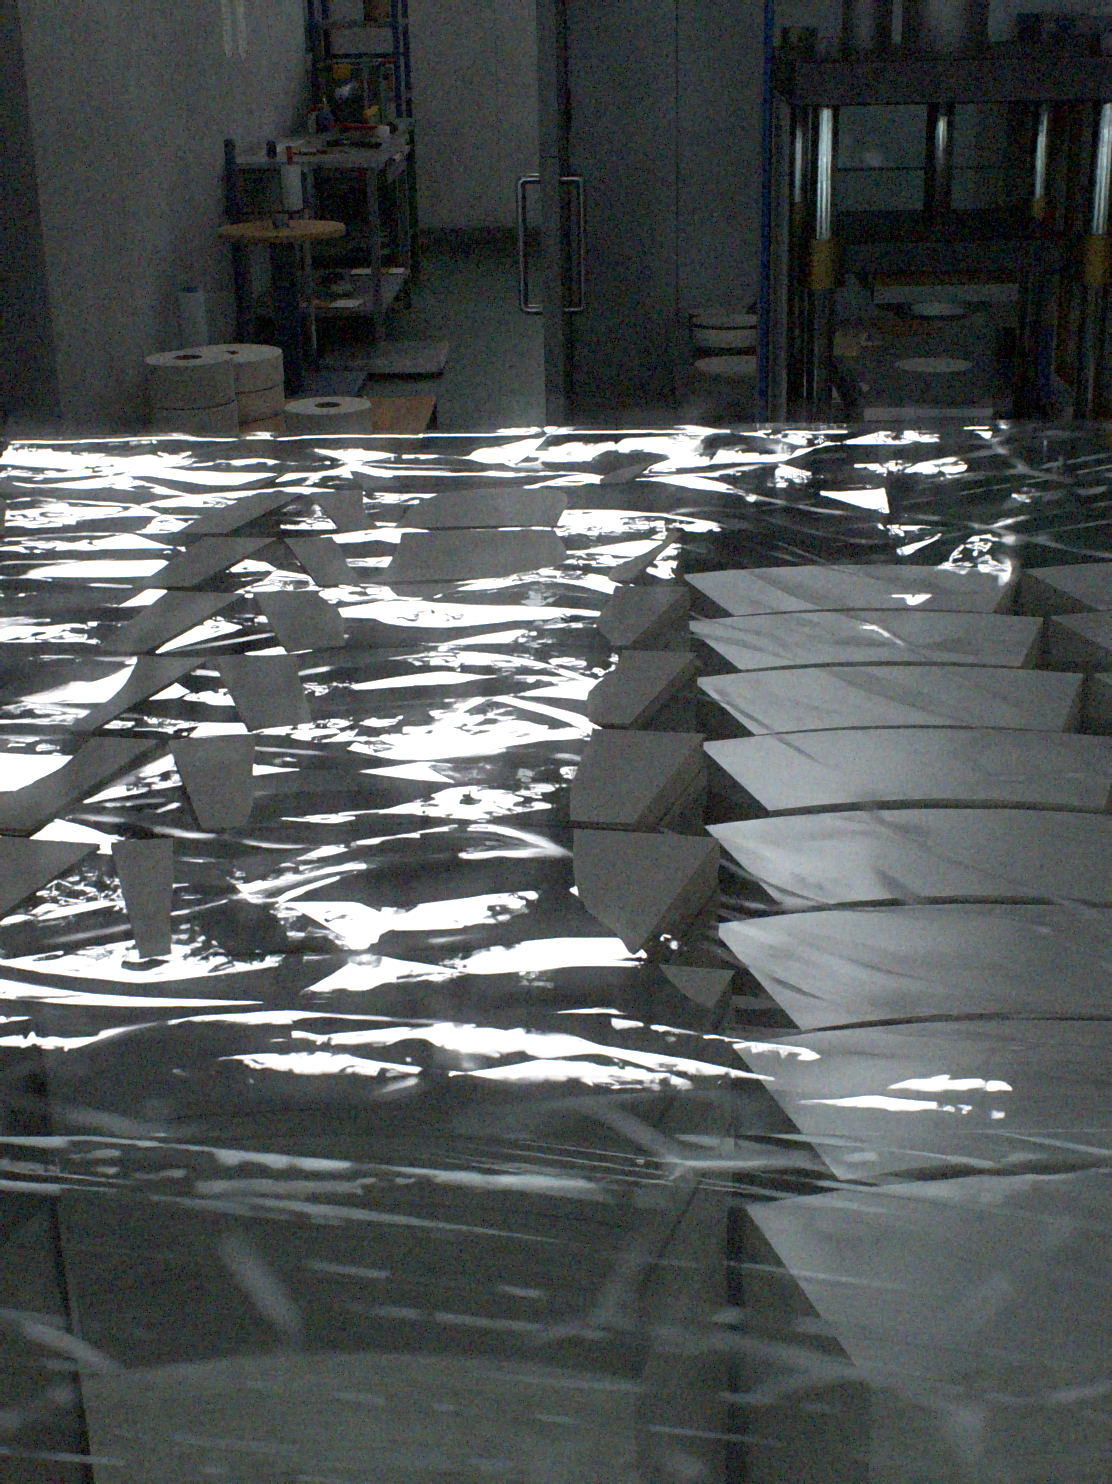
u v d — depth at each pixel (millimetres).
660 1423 679
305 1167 611
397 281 9965
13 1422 741
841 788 1105
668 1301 669
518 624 1086
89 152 6698
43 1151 737
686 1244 681
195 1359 658
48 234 6205
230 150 8210
